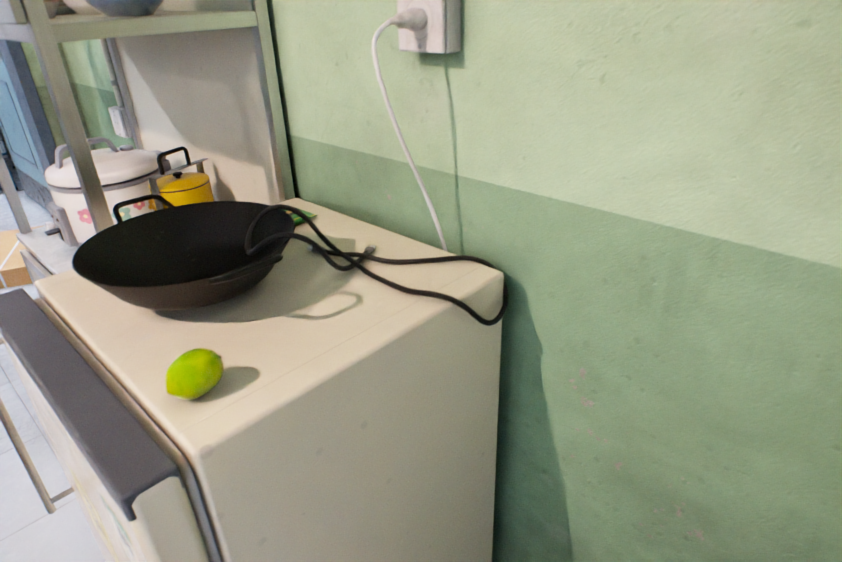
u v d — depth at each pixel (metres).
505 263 0.846
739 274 0.610
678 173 0.617
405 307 0.718
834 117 0.502
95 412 0.560
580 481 0.904
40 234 1.496
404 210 0.966
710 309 0.648
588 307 0.768
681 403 0.720
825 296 0.559
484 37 0.728
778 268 0.581
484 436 0.909
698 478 0.743
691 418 0.718
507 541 1.113
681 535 0.798
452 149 0.837
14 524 1.624
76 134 0.851
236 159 1.278
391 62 0.860
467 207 0.859
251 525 0.580
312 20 0.954
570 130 0.690
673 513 0.794
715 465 0.718
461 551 0.980
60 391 0.592
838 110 0.498
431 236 0.941
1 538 1.583
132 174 1.300
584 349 0.799
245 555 0.587
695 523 0.774
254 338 0.665
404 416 0.723
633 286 0.707
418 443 0.768
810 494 0.644
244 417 0.541
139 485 0.474
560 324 0.814
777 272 0.583
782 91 0.523
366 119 0.949
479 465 0.928
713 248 0.620
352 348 0.639
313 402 0.591
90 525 0.957
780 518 0.681
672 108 0.596
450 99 0.805
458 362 0.780
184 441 0.517
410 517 0.814
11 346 0.700
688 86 0.578
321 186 1.118
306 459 0.611
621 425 0.802
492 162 0.793
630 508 0.849
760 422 0.655
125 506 0.468
